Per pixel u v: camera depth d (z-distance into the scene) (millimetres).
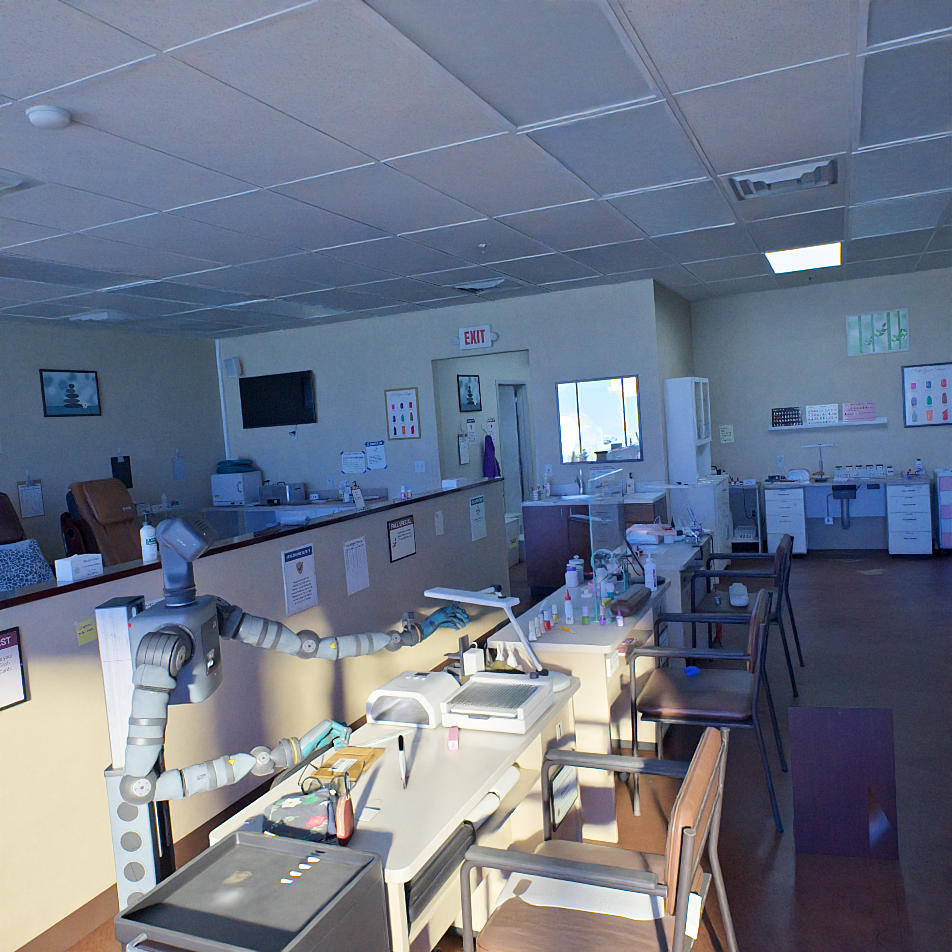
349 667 4252
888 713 2783
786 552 4383
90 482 6889
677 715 3196
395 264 5680
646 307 7218
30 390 7045
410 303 7528
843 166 4063
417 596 4954
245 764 1815
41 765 2624
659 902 1925
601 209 4579
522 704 2231
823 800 2869
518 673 2692
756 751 3776
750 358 8703
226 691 3411
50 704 2662
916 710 4113
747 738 3928
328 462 8718
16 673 2548
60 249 4554
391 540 4680
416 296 7171
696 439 7295
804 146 3704
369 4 2174
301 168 3479
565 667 3088
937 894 2612
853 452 8384
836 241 6076
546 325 7604
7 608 2540
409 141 3251
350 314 7988
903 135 3651
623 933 1818
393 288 6660
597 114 3100
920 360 8065
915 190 4687
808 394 8505
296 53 2423
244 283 5967
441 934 2011
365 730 2337
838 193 4626
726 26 2458
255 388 8927
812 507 8439
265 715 3631
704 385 7888
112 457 7792
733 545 8947
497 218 4613
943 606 6008
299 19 2230
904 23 2530
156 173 3399
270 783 3636
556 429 7657
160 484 8340
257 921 1431
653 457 7315
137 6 2101
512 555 8944
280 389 8795
